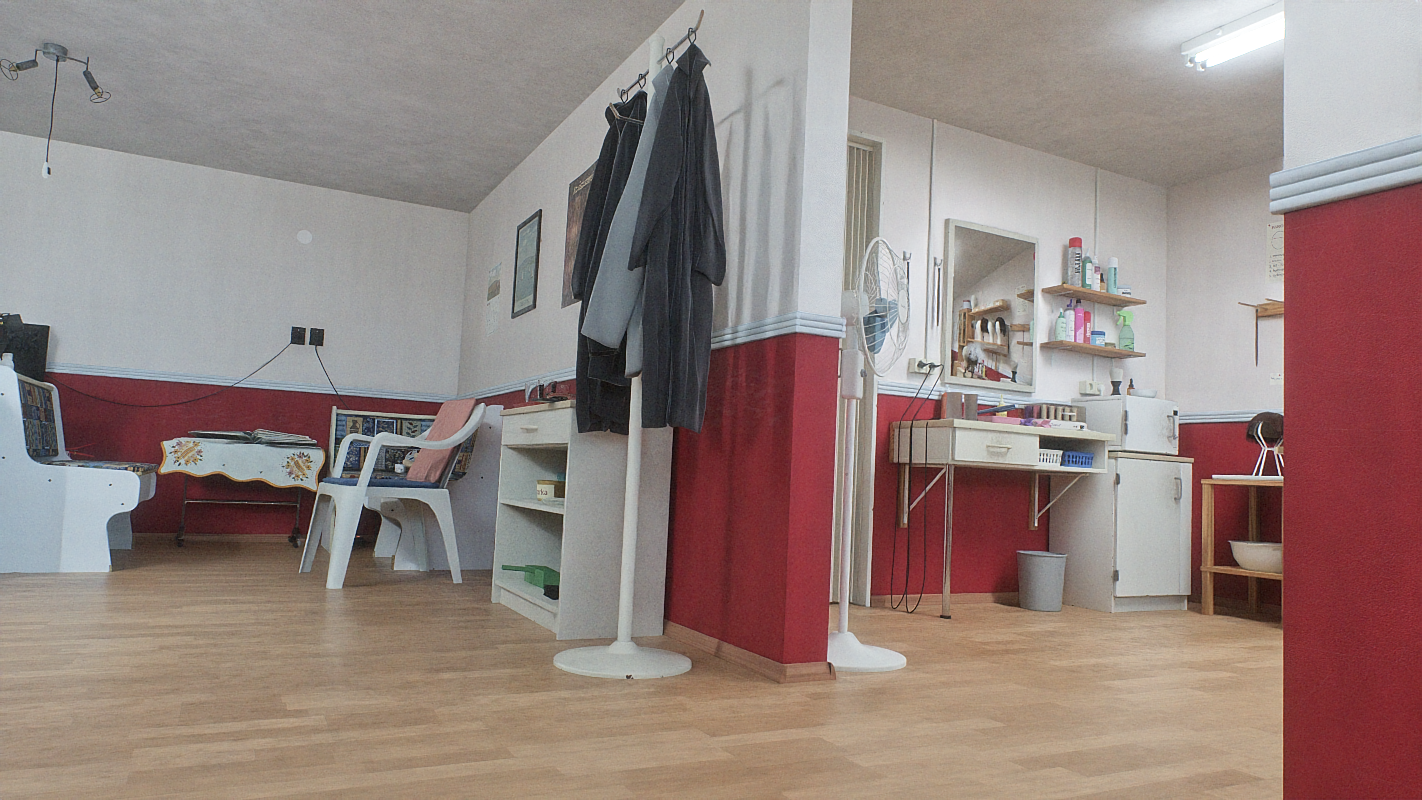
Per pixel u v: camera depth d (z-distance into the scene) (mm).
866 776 1637
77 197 5110
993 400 4285
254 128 4738
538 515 3586
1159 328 4896
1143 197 4880
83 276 5107
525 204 4925
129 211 5224
